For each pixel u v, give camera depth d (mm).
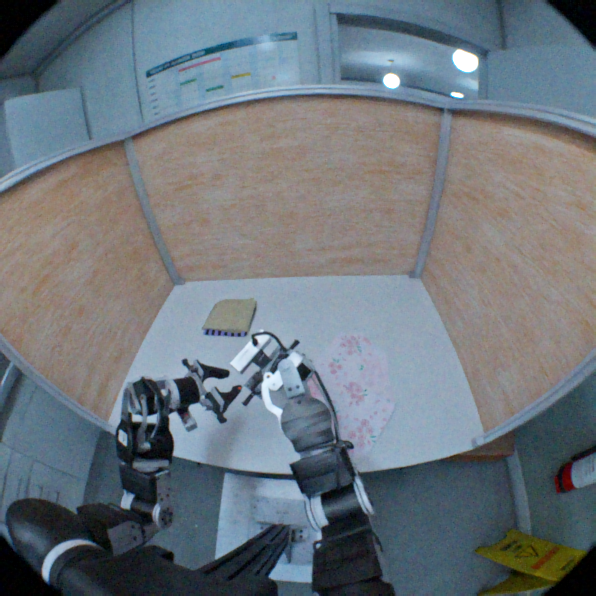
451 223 693
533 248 334
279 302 943
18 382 444
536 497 428
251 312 867
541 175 260
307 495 221
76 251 470
